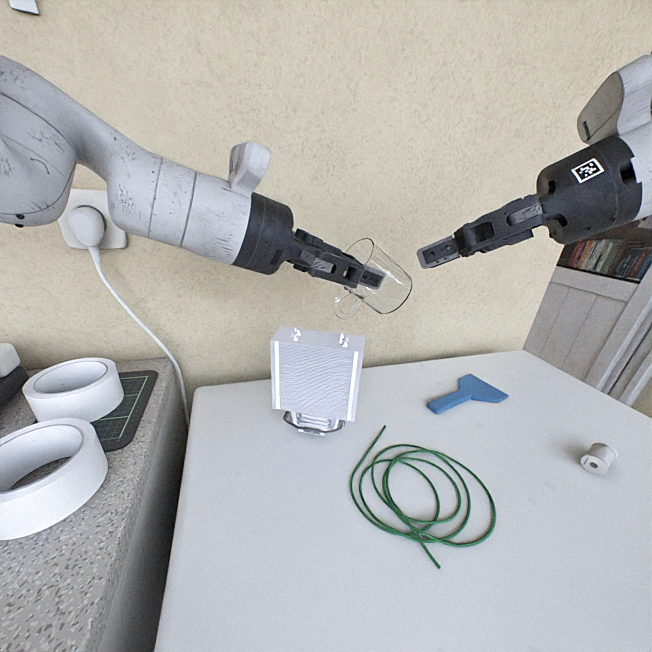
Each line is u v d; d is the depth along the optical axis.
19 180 0.197
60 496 0.285
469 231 0.271
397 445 0.431
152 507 0.389
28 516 0.273
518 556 0.309
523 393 0.561
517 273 0.705
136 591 0.322
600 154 0.248
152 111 0.413
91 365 0.452
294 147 0.475
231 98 0.428
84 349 0.527
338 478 0.382
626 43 0.541
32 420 0.409
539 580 0.292
